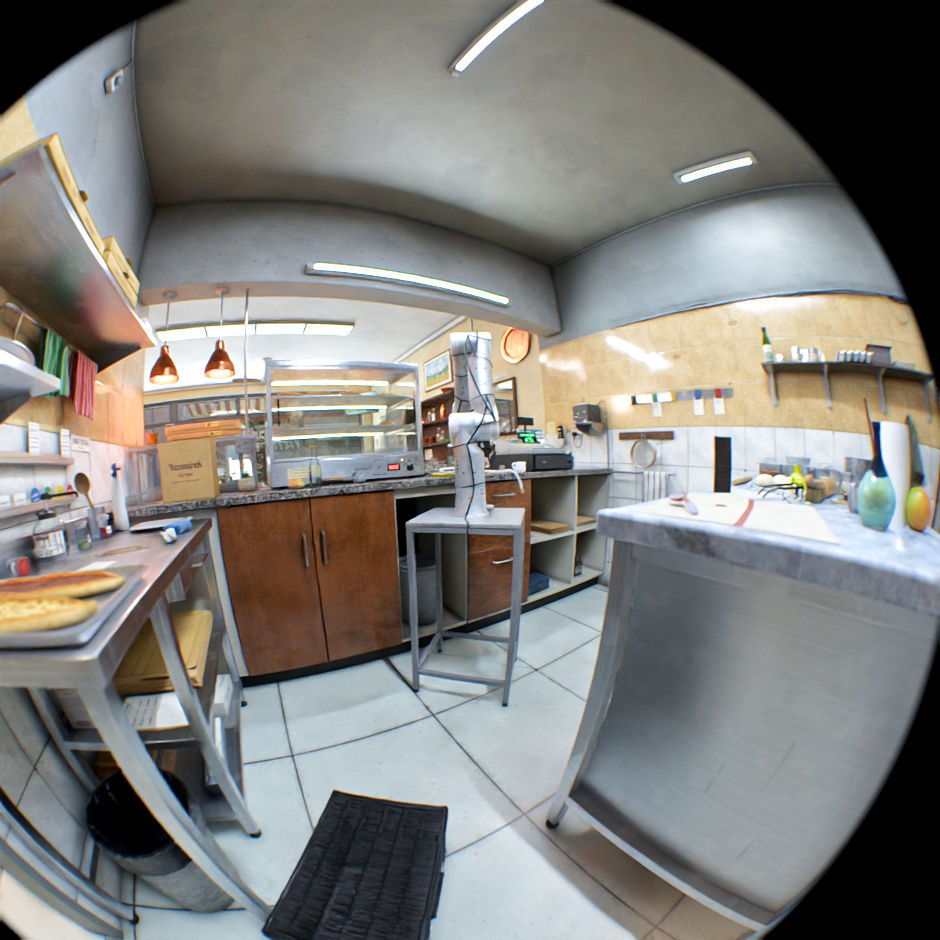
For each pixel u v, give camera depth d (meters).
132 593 0.412
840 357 0.426
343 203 1.584
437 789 0.888
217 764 0.612
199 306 2.648
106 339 0.831
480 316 2.255
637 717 0.502
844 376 0.486
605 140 0.758
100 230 0.683
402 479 1.700
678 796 0.360
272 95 0.610
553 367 2.612
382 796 0.872
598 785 0.566
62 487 0.770
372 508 1.551
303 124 0.853
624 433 2.086
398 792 0.887
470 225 1.855
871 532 0.150
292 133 0.905
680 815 0.337
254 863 0.574
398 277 1.775
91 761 0.567
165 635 0.550
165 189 1.034
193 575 0.926
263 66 0.409
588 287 2.049
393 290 1.838
